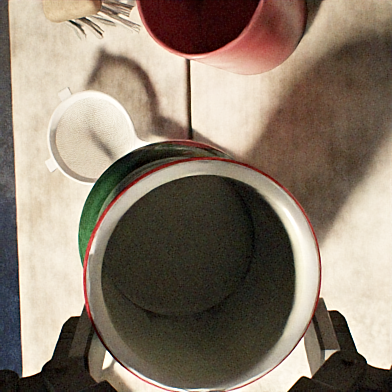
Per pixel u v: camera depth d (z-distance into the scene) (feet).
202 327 0.998
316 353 0.772
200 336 0.958
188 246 1.138
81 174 1.701
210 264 1.147
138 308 1.042
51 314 1.834
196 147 1.064
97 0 1.509
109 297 0.884
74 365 0.723
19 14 1.804
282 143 1.561
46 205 1.815
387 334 1.503
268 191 0.786
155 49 1.664
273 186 0.783
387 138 1.473
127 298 1.053
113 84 1.714
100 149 1.741
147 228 1.125
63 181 1.790
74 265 1.795
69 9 1.512
